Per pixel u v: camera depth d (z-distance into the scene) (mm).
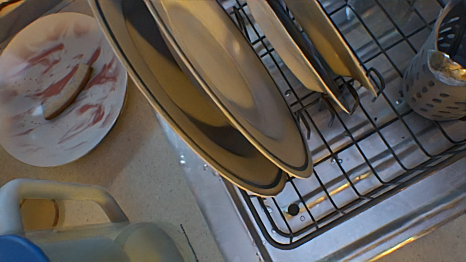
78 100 503
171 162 468
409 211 395
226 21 401
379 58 438
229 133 327
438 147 404
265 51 474
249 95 355
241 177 243
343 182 417
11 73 512
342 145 426
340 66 305
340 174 422
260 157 319
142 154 480
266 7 256
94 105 495
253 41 481
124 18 244
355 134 424
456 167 392
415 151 409
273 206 433
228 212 435
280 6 412
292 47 263
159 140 478
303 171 281
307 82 309
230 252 426
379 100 429
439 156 350
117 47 195
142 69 212
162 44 310
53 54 520
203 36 332
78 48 512
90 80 504
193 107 288
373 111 428
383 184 375
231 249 426
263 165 309
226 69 335
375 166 412
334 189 418
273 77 434
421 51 330
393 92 427
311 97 448
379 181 385
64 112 505
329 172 426
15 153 471
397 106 420
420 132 411
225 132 319
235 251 424
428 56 250
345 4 436
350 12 458
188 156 461
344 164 424
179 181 461
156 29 319
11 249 217
